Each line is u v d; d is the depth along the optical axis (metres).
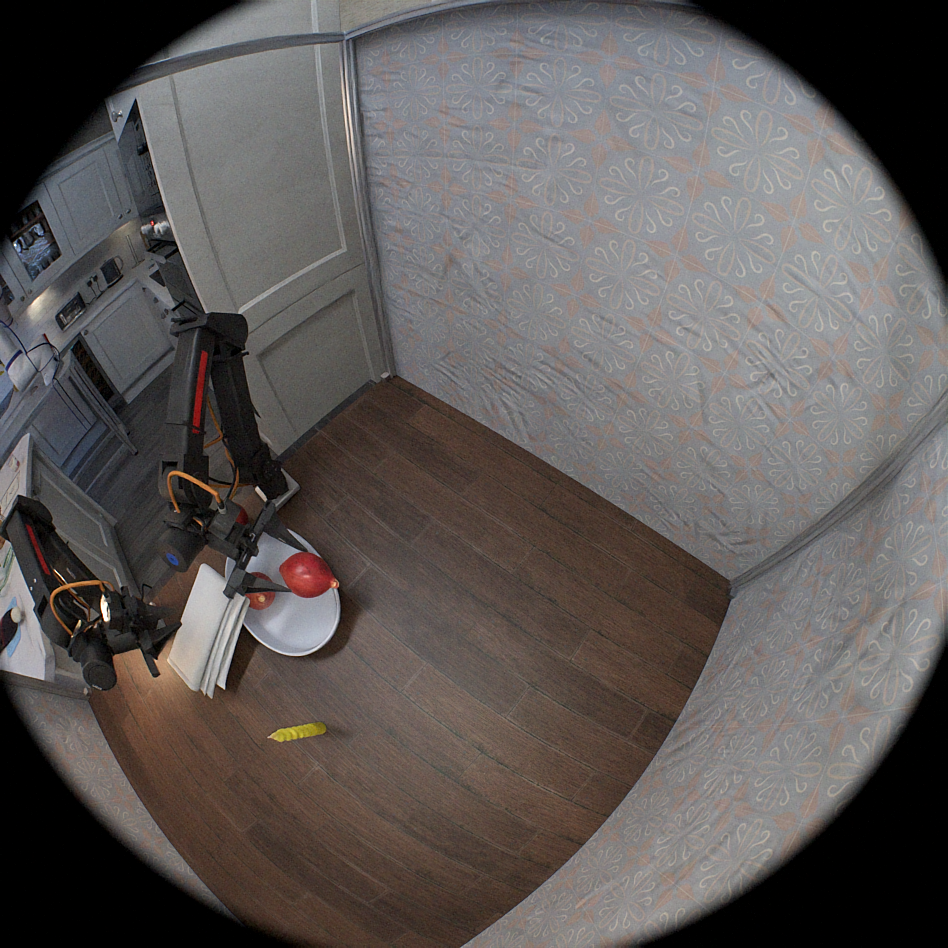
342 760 0.445
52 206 0.711
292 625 0.574
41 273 0.915
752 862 0.090
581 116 0.259
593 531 0.689
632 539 0.676
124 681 0.443
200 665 0.454
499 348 0.637
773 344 0.306
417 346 0.790
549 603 0.612
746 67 0.096
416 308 0.700
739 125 0.155
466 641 0.577
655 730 0.461
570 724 0.487
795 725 0.196
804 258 0.210
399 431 0.829
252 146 0.600
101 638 0.284
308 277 1.075
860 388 0.232
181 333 0.408
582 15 0.136
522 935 0.172
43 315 1.202
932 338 0.112
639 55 0.153
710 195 0.244
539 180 0.362
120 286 1.576
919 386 0.151
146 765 0.337
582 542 0.677
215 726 0.443
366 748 0.463
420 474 0.764
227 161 0.575
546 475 0.762
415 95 0.328
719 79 0.126
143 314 1.855
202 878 0.198
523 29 0.181
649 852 0.215
